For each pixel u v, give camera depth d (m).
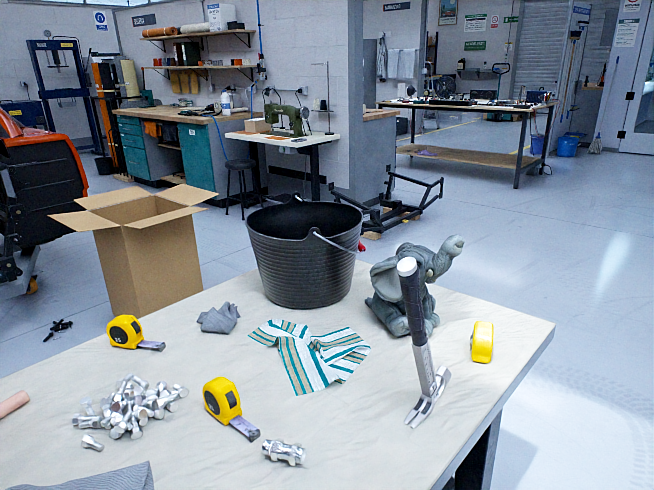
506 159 5.505
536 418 1.891
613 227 3.907
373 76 8.960
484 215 4.282
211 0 4.774
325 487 0.728
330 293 1.229
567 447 1.748
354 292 1.329
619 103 6.578
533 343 1.074
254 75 4.695
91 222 2.278
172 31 5.117
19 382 0.989
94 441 0.812
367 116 4.202
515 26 11.222
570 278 3.049
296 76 4.319
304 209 1.426
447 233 3.875
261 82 4.657
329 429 0.841
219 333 1.147
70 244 3.860
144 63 6.020
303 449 0.760
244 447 0.807
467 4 11.810
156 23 5.552
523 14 10.975
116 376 1.000
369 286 1.361
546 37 10.798
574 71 6.469
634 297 2.794
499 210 4.407
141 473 0.735
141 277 2.410
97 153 7.690
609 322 2.544
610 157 6.464
